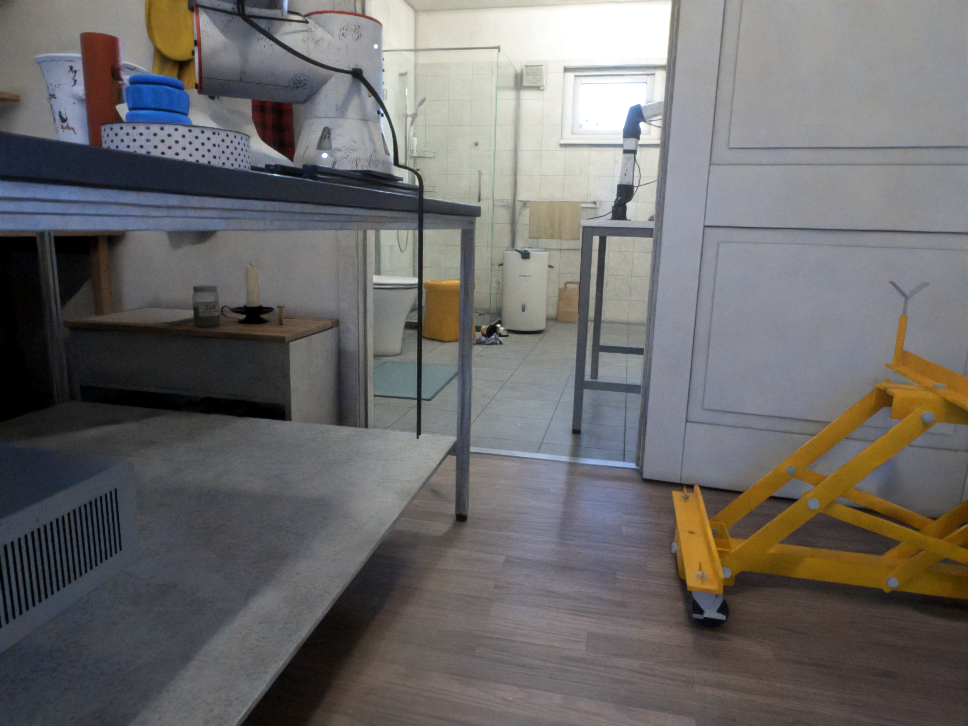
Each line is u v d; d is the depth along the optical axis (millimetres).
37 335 2592
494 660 1208
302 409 2062
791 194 1811
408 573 1499
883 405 1421
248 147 694
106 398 2265
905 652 1264
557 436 2504
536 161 5440
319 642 1245
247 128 1289
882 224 1758
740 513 1582
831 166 1770
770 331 1893
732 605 1407
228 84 882
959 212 1701
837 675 1193
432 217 1261
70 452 1071
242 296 2360
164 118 630
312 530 1203
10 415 2276
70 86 1245
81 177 429
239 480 1423
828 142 1765
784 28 1748
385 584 1451
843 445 1886
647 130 5317
